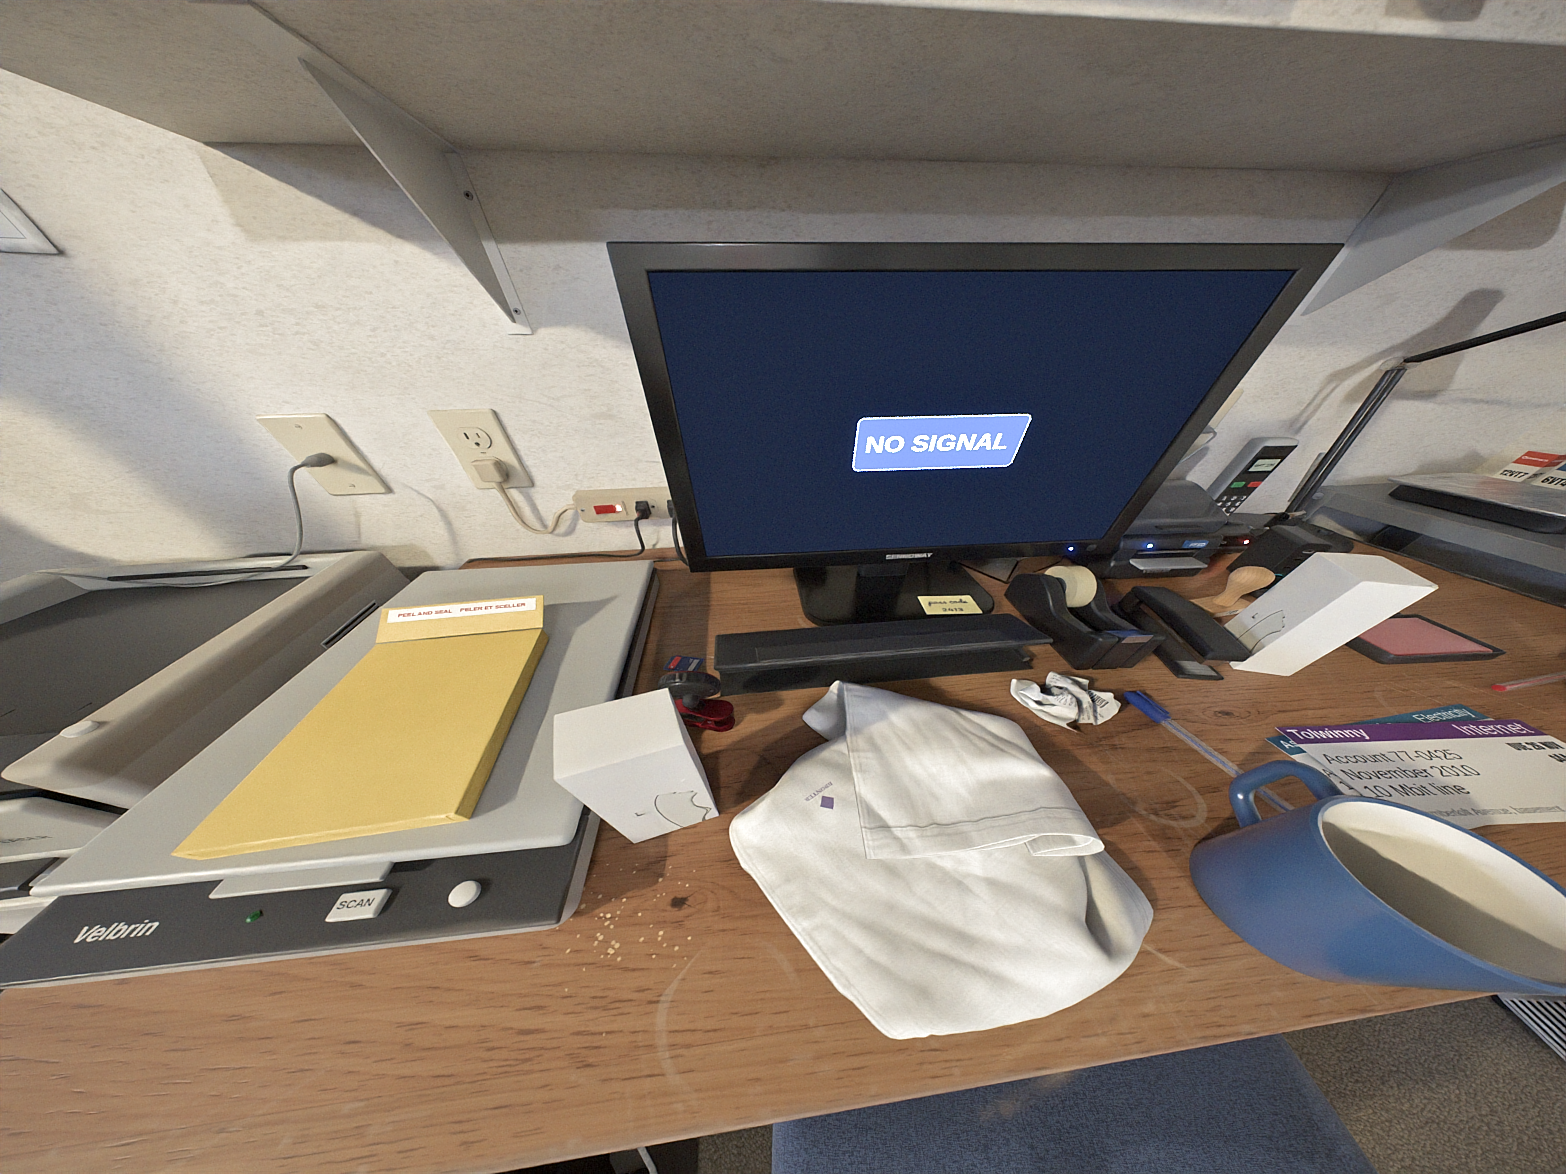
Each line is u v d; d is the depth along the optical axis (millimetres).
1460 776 295
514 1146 166
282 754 256
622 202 357
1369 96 264
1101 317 283
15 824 276
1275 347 513
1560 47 219
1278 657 371
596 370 450
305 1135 169
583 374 452
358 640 373
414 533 576
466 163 331
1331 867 176
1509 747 315
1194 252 258
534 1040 191
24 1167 163
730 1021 195
